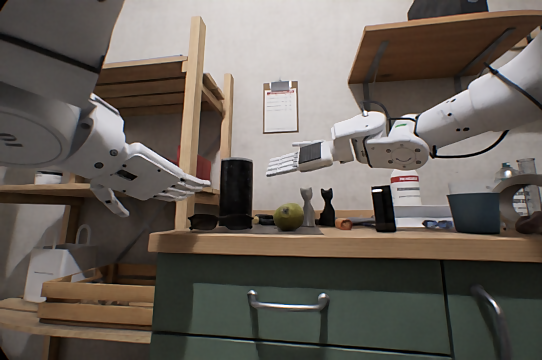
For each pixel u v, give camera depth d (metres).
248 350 0.376
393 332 0.352
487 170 0.849
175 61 0.691
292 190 0.936
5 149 0.194
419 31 0.688
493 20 0.651
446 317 0.346
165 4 1.192
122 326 0.597
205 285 0.403
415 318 0.351
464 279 0.351
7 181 1.139
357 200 0.895
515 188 0.525
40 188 0.679
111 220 1.025
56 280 0.654
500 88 0.295
